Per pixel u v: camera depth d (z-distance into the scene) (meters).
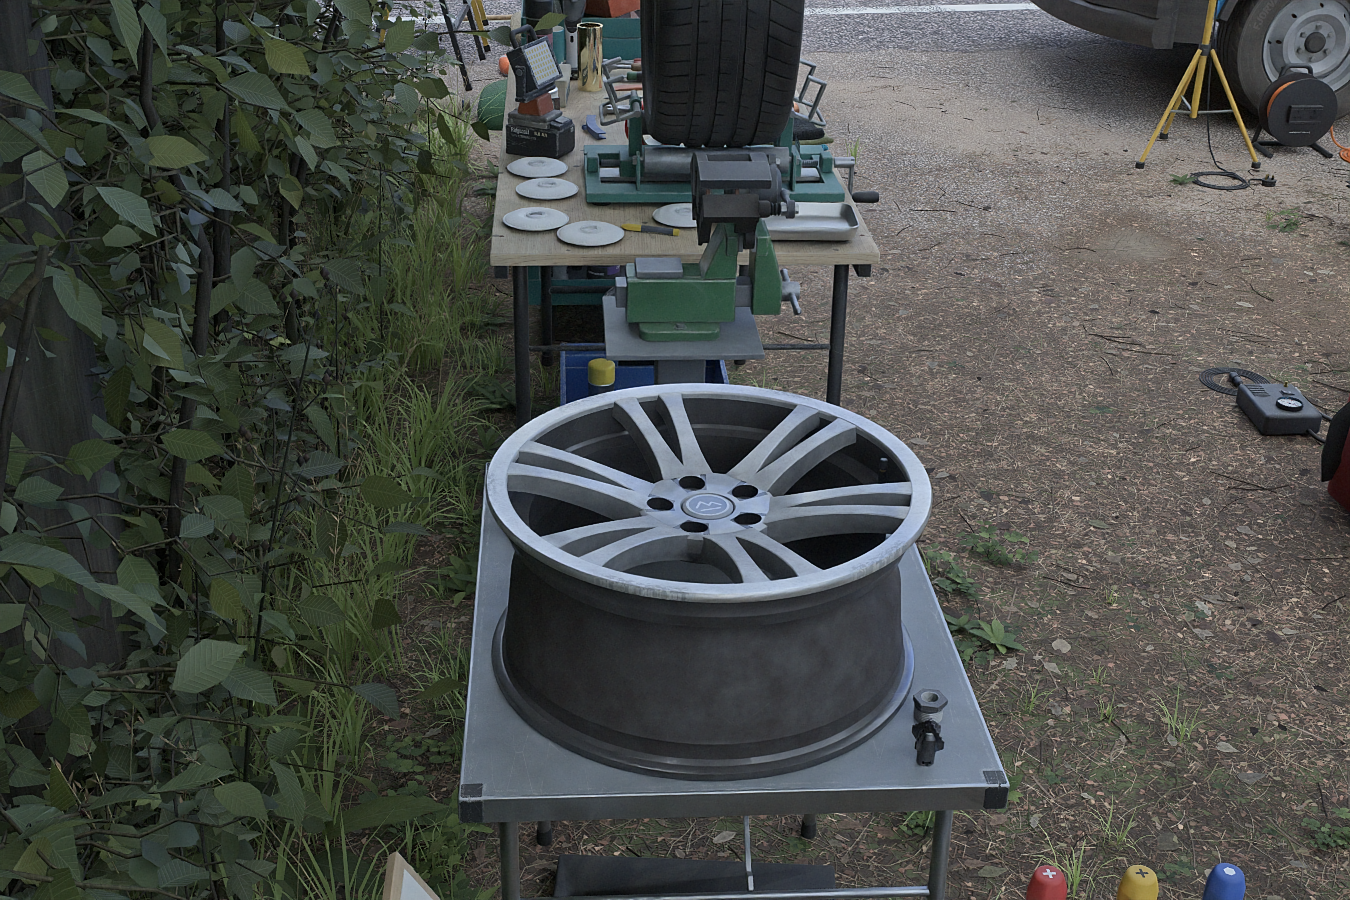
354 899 2.532
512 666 1.909
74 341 2.329
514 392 4.223
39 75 2.218
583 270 4.626
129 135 2.462
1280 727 3.042
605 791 1.748
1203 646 3.277
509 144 3.395
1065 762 2.935
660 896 1.891
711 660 1.735
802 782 1.768
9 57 2.050
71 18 2.166
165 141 2.123
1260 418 4.149
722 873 2.613
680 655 1.737
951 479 3.899
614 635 1.758
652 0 3.313
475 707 1.877
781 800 1.761
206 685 1.993
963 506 3.779
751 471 1.962
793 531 1.859
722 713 1.751
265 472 3.292
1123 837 2.698
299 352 2.896
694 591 1.659
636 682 1.751
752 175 2.483
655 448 1.988
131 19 1.162
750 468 1.966
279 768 1.815
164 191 2.182
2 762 1.848
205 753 1.959
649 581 1.676
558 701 1.820
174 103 2.573
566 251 2.890
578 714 1.802
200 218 2.143
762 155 2.542
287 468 3.355
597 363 3.942
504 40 3.491
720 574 2.151
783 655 1.749
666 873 2.611
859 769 1.790
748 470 1.964
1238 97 6.661
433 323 4.359
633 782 1.762
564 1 3.950
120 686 2.050
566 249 2.899
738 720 1.756
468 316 4.700
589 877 2.599
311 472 2.704
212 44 3.514
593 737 1.802
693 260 2.904
